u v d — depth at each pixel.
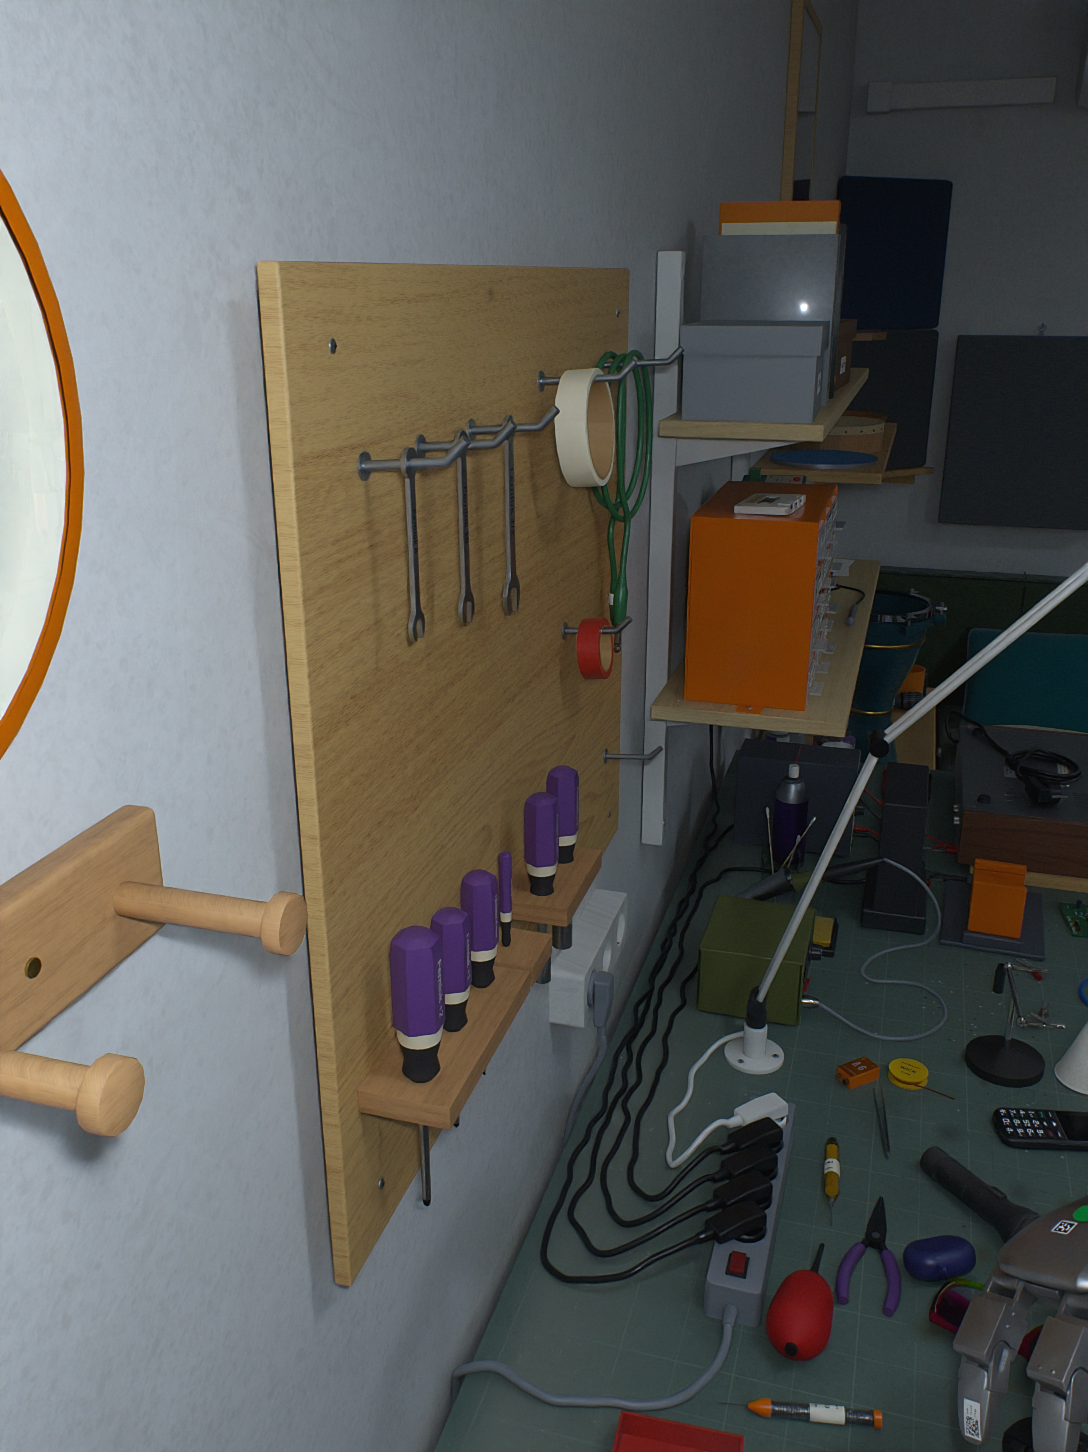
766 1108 1.313
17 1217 0.499
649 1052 1.510
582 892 1.005
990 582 4.059
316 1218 0.782
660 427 1.393
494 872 0.971
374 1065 0.771
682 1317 1.126
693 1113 1.400
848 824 1.989
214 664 0.602
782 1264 1.186
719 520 1.438
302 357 0.594
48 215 0.460
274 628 0.655
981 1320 0.754
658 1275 1.173
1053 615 4.032
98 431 0.500
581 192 1.123
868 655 2.510
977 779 2.044
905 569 4.176
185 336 0.552
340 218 0.682
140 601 0.539
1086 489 3.959
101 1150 0.551
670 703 1.514
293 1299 0.761
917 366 3.971
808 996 1.564
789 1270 1.178
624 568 1.176
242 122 0.579
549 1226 1.224
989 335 3.898
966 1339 0.753
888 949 1.730
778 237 1.479
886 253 3.782
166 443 0.546
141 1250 0.590
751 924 1.615
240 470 0.607
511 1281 1.166
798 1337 1.054
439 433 0.772
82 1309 0.549
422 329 0.730
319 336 0.609
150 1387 0.610
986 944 1.726
